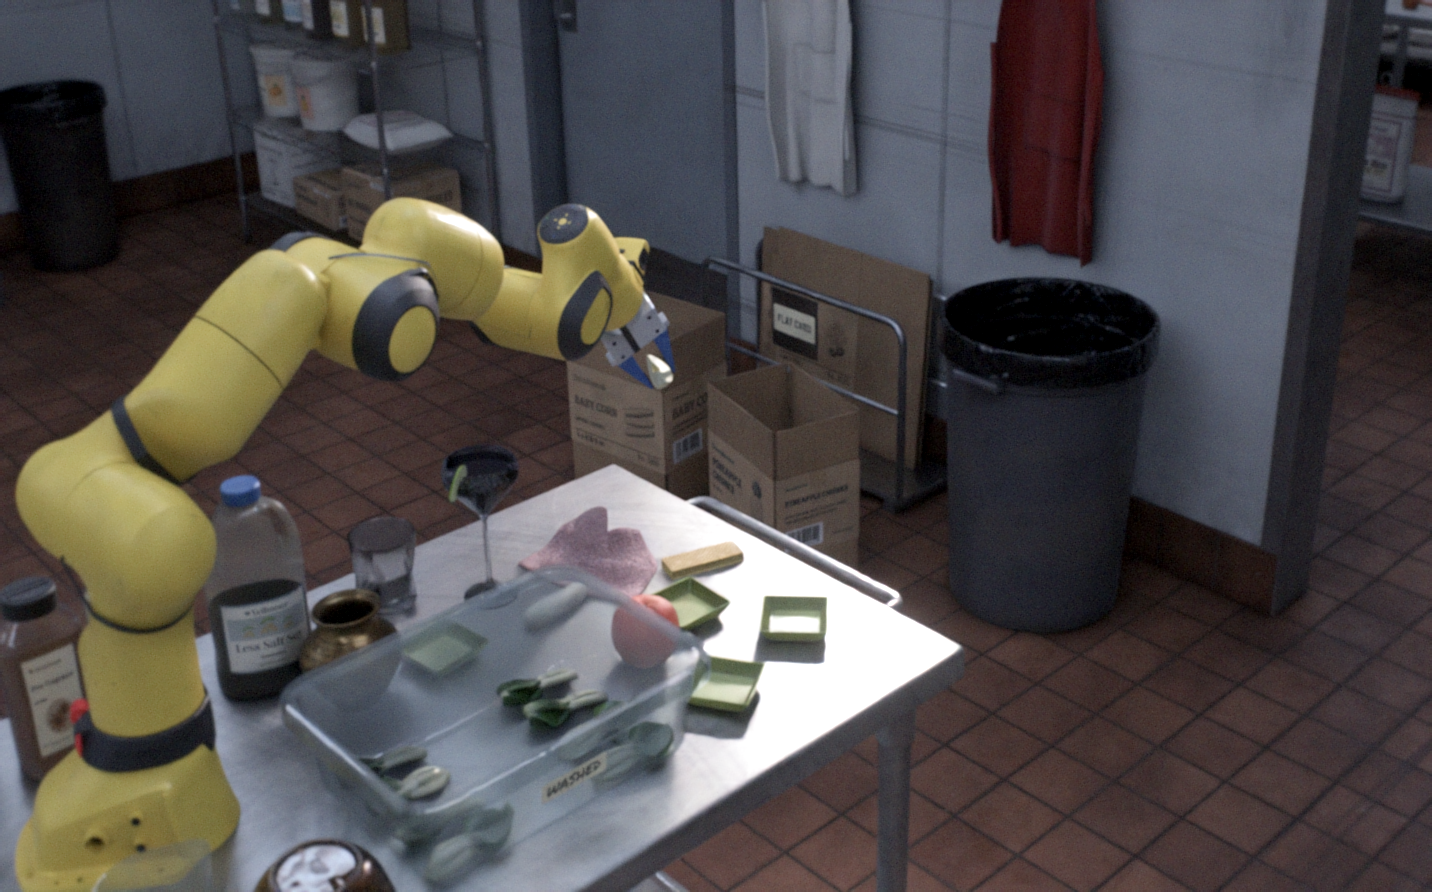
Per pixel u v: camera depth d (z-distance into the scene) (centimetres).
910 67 411.4
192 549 145.1
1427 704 339.9
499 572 211.7
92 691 154.7
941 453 440.5
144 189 679.3
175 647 154.3
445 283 174.4
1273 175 341.9
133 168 674.1
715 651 193.3
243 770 174.3
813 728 178.7
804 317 427.0
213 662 193.8
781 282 430.9
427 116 600.1
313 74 583.0
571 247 198.5
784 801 315.8
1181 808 311.0
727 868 298.5
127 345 544.9
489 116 567.8
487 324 203.1
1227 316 360.1
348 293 163.1
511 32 543.2
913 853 301.0
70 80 622.3
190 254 631.3
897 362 430.8
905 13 407.7
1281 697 343.5
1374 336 525.4
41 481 151.5
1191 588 384.9
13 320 569.4
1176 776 319.9
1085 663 357.0
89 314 573.0
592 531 214.5
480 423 480.5
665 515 225.0
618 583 207.1
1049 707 342.2
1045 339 385.9
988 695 346.8
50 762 173.0
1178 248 365.0
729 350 499.7
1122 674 352.8
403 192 559.3
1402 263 588.1
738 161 472.5
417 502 435.1
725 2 457.1
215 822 162.6
